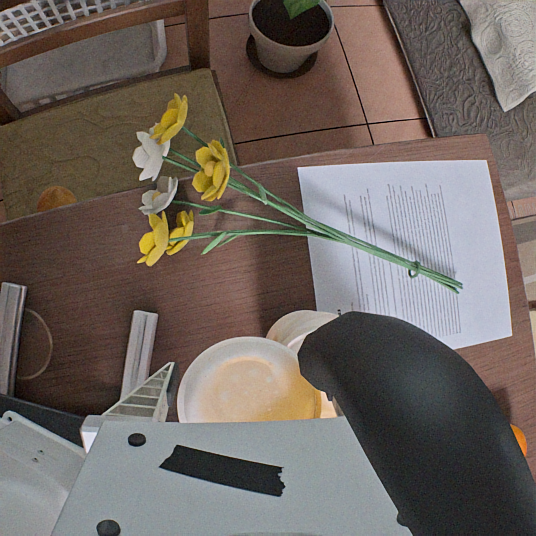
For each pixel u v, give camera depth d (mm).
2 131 668
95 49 1157
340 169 426
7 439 298
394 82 1262
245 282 409
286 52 1038
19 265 384
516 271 444
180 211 406
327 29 1057
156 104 702
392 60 1268
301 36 1042
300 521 100
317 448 132
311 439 137
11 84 1120
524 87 708
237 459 127
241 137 1194
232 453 130
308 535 77
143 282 398
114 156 691
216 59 1201
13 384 370
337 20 1256
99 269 394
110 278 394
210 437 139
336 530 96
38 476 278
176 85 709
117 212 399
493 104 830
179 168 701
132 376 373
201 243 406
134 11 559
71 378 384
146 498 107
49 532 251
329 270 418
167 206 405
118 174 689
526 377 438
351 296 419
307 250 417
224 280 407
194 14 598
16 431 320
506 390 434
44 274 387
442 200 437
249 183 415
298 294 414
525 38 672
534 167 772
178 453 129
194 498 109
